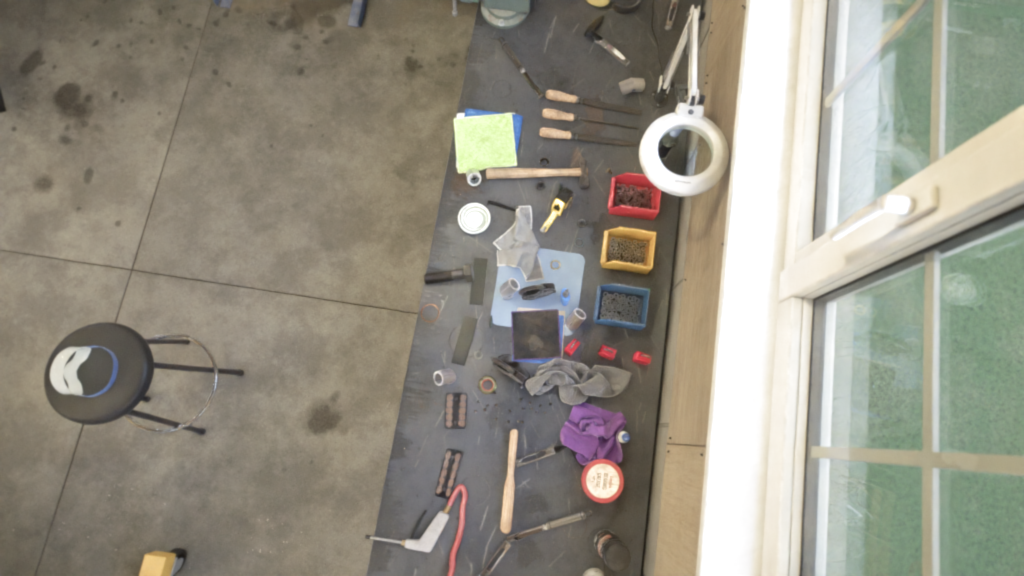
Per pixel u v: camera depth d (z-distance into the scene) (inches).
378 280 105.89
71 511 97.75
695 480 50.04
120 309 104.79
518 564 62.81
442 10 117.44
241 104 113.14
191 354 103.12
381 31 116.46
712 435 43.36
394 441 65.47
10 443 100.03
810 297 41.29
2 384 102.07
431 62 115.04
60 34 116.17
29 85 113.88
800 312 41.22
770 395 43.91
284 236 107.63
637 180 70.24
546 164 72.23
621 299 68.08
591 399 66.43
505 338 67.88
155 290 105.51
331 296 105.28
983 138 26.48
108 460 99.42
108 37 116.07
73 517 97.55
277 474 98.90
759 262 46.06
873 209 29.13
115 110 112.83
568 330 67.99
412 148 111.27
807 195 45.12
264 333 103.89
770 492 40.22
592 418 65.26
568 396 64.76
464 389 66.66
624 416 66.03
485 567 61.98
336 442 99.98
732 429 43.40
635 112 73.64
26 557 96.31
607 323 67.11
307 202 109.00
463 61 115.09
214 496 98.19
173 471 99.03
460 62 115.05
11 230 107.84
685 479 52.96
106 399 77.40
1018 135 23.35
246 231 107.82
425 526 63.61
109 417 77.32
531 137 73.15
